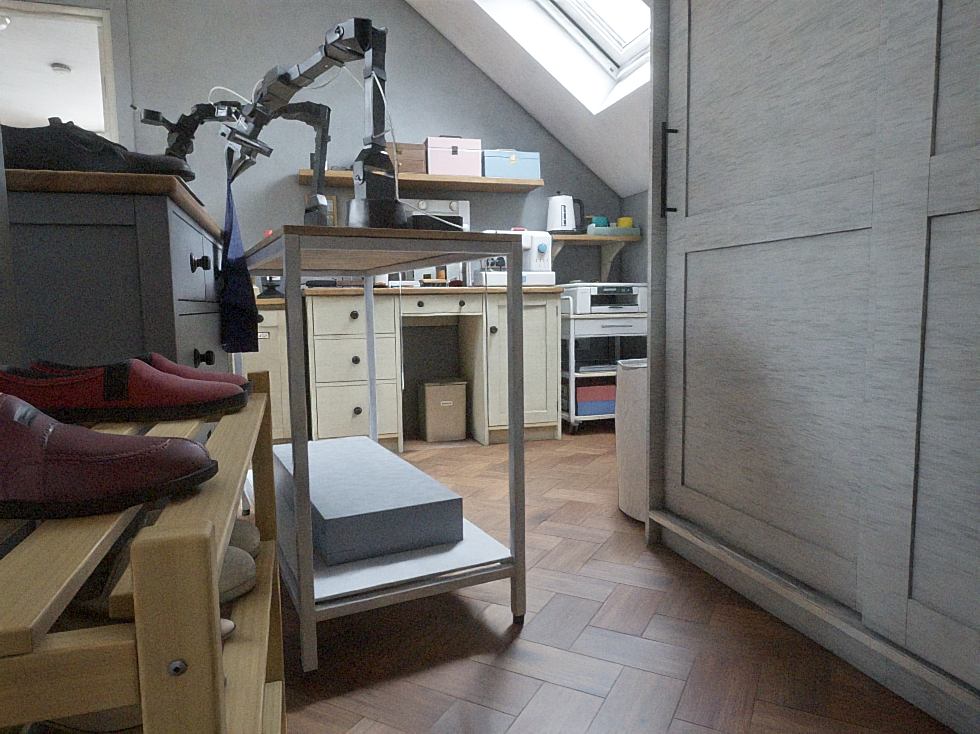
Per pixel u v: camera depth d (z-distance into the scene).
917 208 1.007
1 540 0.370
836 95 1.194
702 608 1.433
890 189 1.050
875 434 1.098
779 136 1.336
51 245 0.934
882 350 1.078
